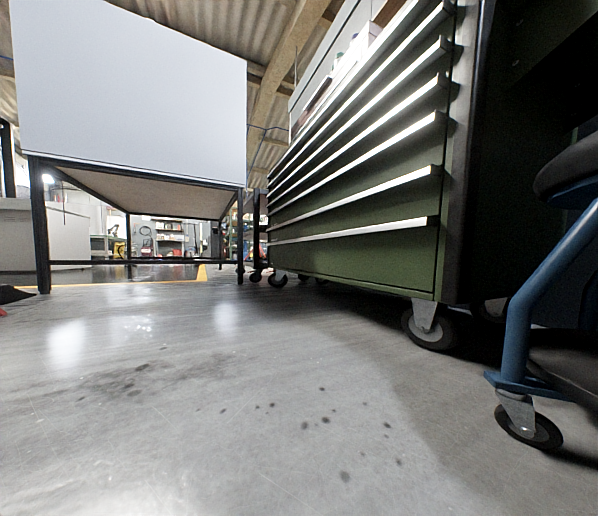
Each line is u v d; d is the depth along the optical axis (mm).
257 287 1247
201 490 173
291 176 879
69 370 346
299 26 2050
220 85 1199
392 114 410
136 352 412
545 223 461
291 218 952
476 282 359
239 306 786
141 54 1034
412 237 405
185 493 171
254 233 1385
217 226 4174
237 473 187
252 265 1475
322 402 278
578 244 197
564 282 563
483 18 300
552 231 481
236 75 1231
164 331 524
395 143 431
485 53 309
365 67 501
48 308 724
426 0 369
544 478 186
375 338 497
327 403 277
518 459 203
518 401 218
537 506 165
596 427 243
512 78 335
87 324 568
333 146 644
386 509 162
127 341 462
